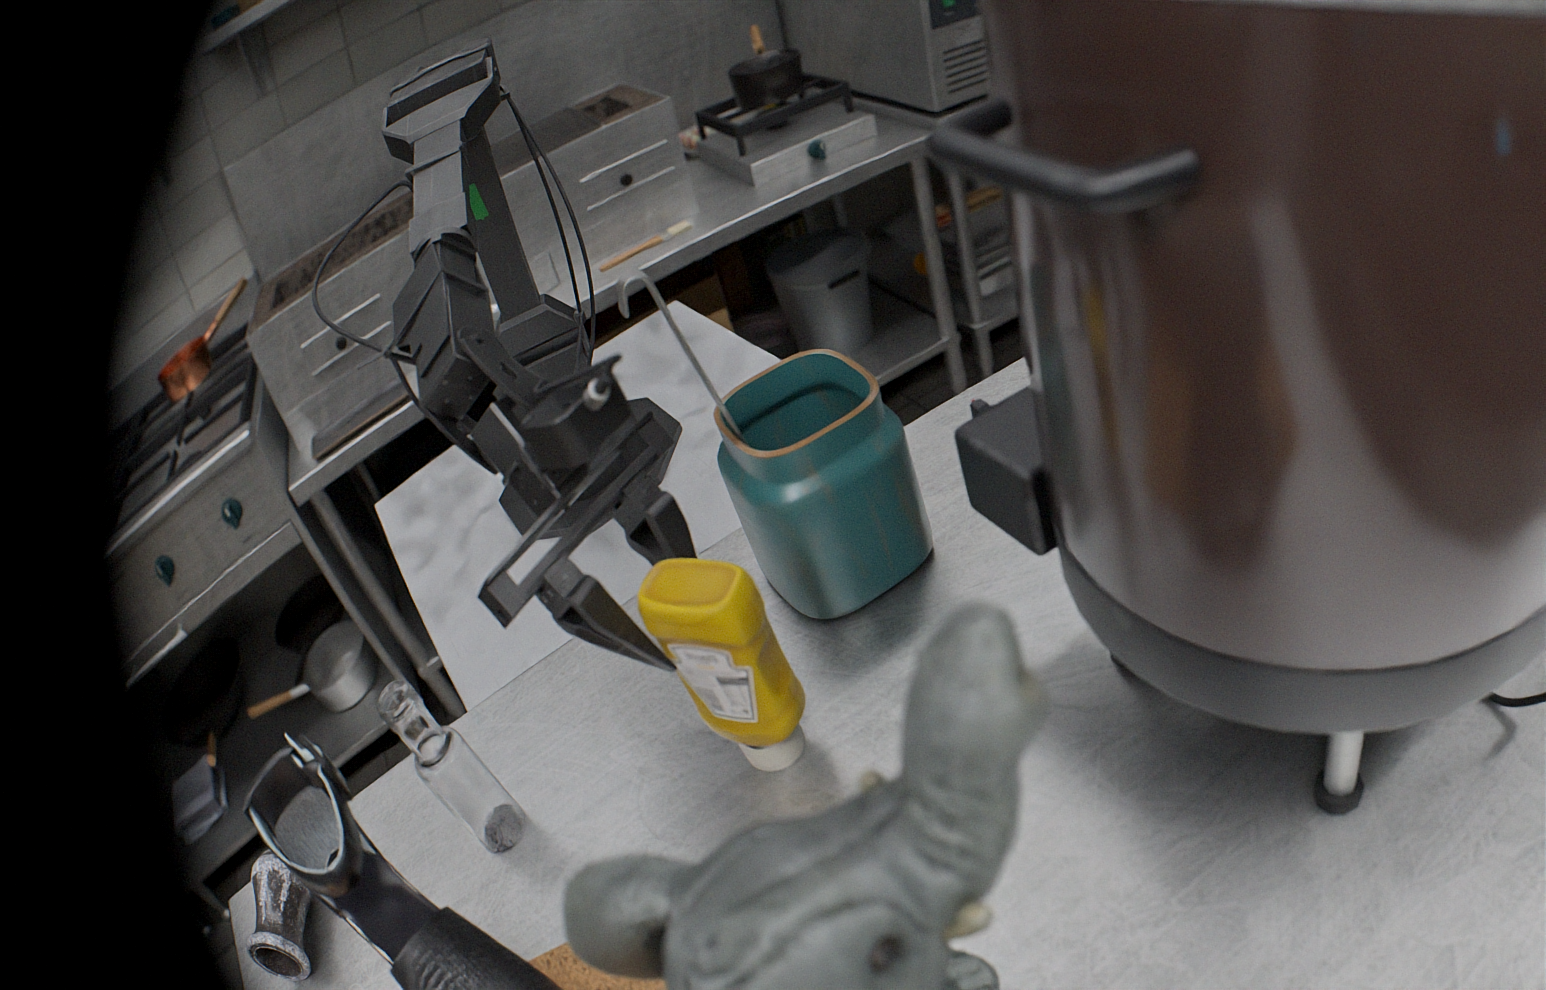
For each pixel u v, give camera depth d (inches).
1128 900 19.40
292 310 43.75
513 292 28.10
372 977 15.53
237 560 41.72
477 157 24.59
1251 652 16.54
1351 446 13.43
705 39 81.25
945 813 11.28
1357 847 20.19
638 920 10.79
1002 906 19.27
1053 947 18.54
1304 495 14.09
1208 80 10.61
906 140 75.60
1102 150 11.95
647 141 62.05
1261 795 21.33
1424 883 19.39
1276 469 13.89
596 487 32.10
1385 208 11.17
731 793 21.23
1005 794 11.74
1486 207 11.21
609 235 62.94
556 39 69.10
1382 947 18.31
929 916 11.45
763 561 25.34
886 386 97.29
